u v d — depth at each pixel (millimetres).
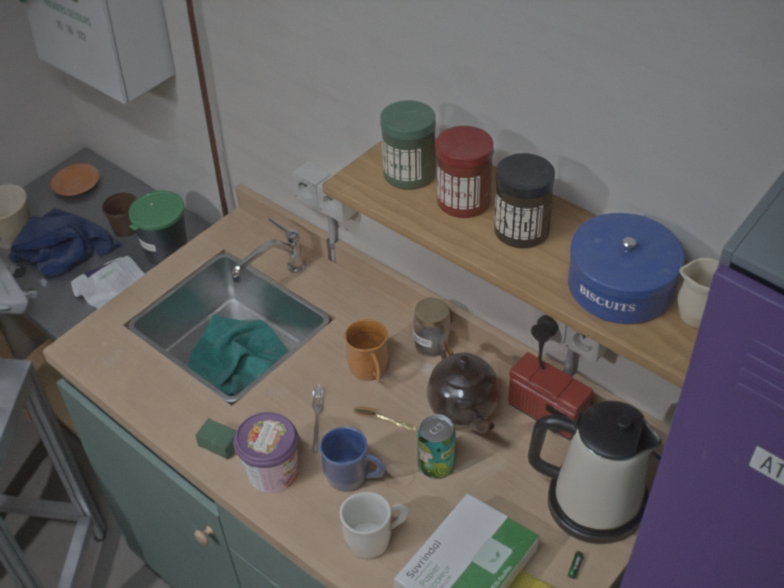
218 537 1967
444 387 1821
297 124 2046
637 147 1484
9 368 2233
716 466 1079
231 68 2088
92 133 2728
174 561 2353
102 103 2583
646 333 1437
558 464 1820
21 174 2677
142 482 2117
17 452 2978
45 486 2887
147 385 1987
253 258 2063
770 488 1037
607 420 1610
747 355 952
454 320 2034
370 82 1816
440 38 1632
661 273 1420
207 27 2060
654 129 1442
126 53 2104
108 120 2615
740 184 1389
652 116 1430
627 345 1423
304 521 1755
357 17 1736
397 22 1677
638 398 1816
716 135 1370
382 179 1704
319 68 1891
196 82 2213
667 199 1502
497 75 1595
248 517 1764
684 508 1161
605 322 1456
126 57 2110
